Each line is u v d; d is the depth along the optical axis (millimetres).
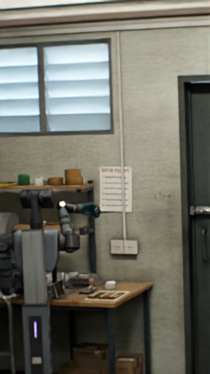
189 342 6457
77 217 6653
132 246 6507
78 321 6713
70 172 6431
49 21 3686
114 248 6551
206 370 6549
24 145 6741
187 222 6396
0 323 6913
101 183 6573
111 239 6585
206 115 6408
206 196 6454
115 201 6550
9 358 6912
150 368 6508
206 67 6275
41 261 5491
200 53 6281
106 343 6657
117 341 6630
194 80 6304
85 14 3637
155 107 6410
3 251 5662
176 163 6393
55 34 6600
